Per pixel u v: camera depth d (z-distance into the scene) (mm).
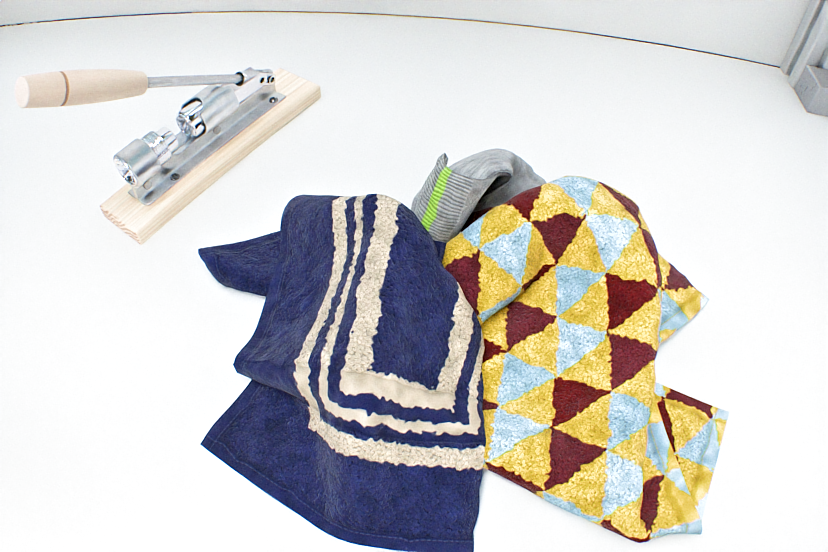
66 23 601
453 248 380
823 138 528
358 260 347
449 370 340
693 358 381
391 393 318
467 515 309
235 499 320
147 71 542
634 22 582
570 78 550
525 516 320
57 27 597
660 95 544
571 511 312
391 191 456
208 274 407
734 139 514
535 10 585
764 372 374
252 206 444
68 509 307
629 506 300
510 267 368
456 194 370
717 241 441
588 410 335
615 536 313
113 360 366
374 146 484
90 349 369
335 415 315
